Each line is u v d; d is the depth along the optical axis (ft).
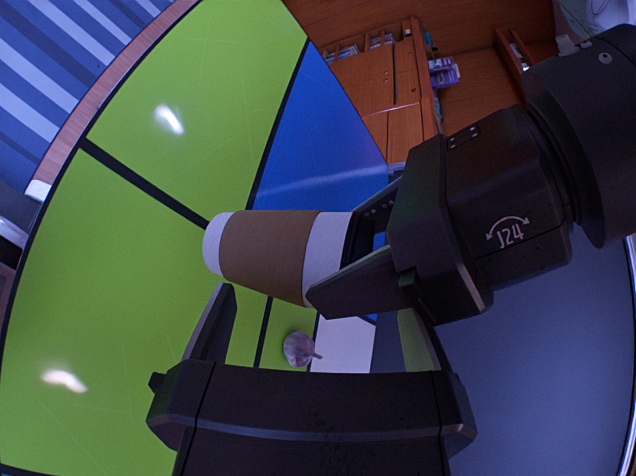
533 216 0.274
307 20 6.593
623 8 0.208
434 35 6.234
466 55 6.332
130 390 0.760
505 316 1.976
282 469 0.210
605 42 0.183
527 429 1.471
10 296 0.487
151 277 0.899
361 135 2.598
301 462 0.218
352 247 0.509
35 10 1.661
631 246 1.447
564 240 0.270
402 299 0.384
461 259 0.291
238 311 1.223
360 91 5.508
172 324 0.946
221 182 1.201
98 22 2.505
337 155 2.139
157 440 0.791
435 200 0.327
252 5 1.406
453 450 0.276
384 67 5.492
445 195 0.333
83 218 0.708
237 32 1.303
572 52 0.229
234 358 1.169
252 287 0.602
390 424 0.245
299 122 1.743
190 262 1.043
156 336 0.884
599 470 0.897
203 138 1.126
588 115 0.207
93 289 0.718
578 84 0.213
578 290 1.690
